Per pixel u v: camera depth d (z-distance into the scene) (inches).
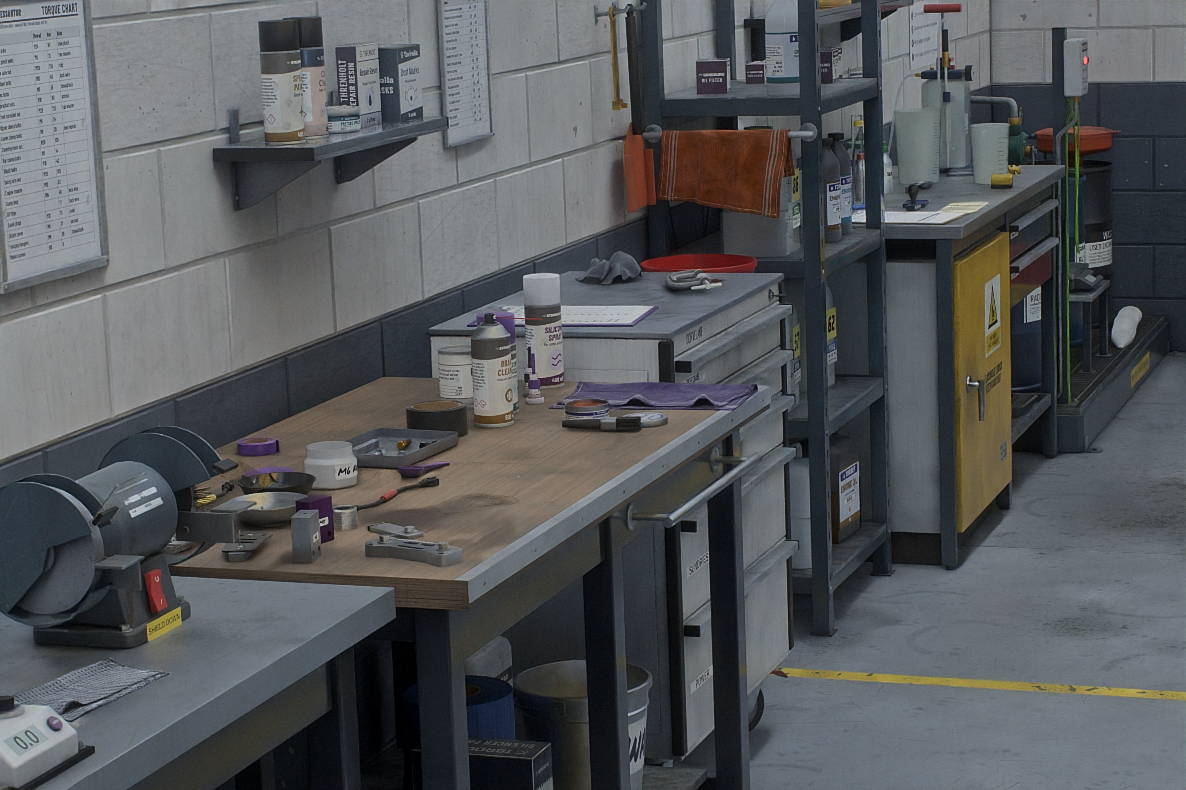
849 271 279.49
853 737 227.03
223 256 177.76
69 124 158.38
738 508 189.75
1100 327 368.96
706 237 272.14
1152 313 402.87
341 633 132.31
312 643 129.29
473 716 177.77
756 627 219.78
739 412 182.95
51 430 158.00
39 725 110.56
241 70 179.21
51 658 127.48
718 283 213.91
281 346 185.73
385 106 190.05
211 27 175.34
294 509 152.26
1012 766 218.03
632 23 246.62
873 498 278.55
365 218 198.03
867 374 280.86
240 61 179.06
